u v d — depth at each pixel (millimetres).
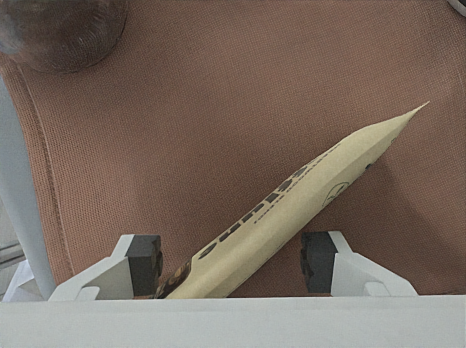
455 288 183
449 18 186
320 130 182
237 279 119
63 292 105
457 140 185
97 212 177
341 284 122
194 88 180
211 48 181
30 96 176
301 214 121
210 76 181
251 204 180
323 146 182
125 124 178
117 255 124
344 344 76
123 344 78
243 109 181
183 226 179
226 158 180
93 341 79
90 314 86
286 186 137
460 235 185
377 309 85
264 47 182
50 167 175
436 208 184
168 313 85
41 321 84
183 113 180
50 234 175
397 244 183
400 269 183
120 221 178
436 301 88
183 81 180
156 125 179
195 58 181
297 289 181
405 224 184
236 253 120
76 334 80
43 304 91
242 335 79
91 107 178
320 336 78
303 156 181
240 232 133
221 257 123
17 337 80
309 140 182
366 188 183
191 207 179
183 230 179
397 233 183
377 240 183
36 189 174
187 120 180
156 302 90
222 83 181
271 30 183
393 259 183
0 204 1053
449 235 184
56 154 176
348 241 182
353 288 118
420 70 185
